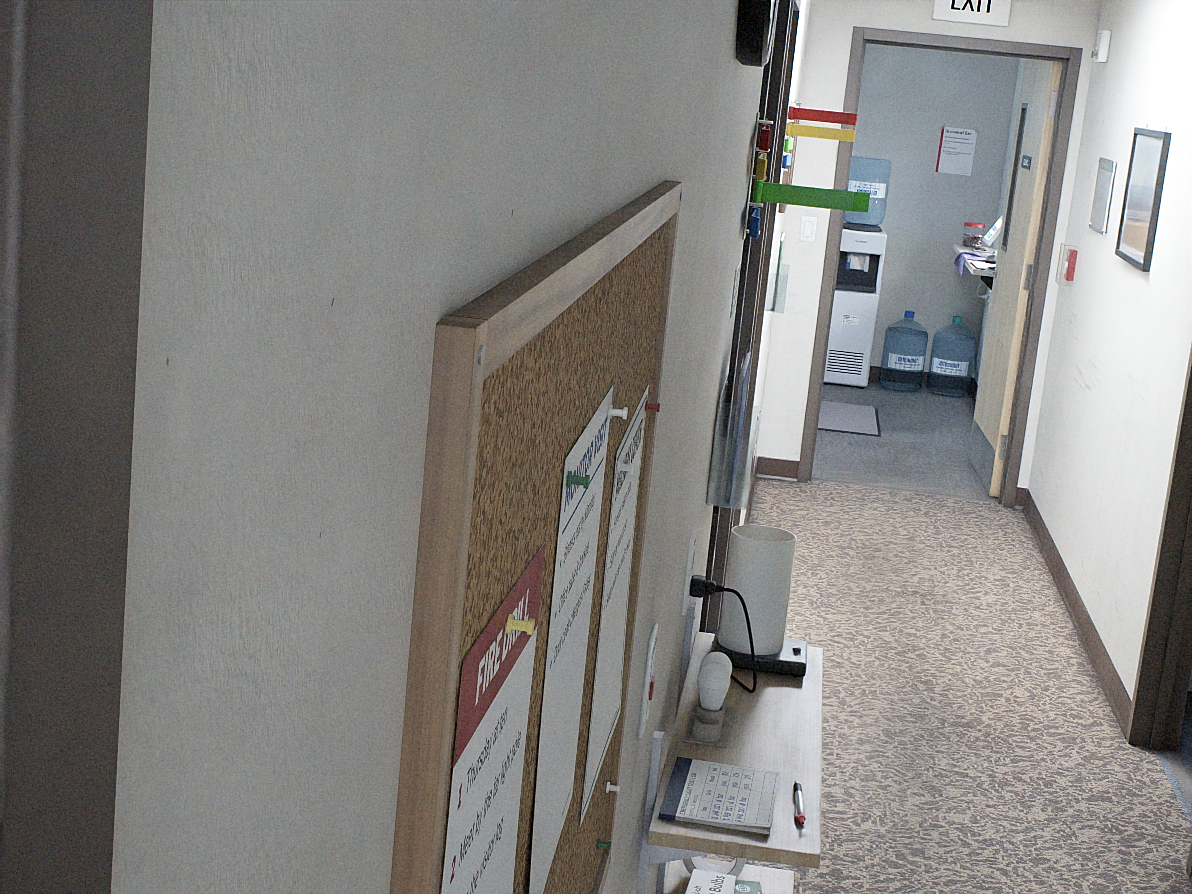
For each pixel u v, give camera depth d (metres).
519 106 0.738
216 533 0.406
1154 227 6.093
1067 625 6.670
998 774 5.139
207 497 0.396
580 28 0.888
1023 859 4.582
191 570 0.391
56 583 0.286
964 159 11.350
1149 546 5.585
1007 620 6.657
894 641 6.270
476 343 0.624
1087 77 8.087
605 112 1.030
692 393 2.306
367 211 0.507
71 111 0.270
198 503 0.390
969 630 6.486
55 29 0.261
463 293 0.666
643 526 1.533
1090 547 6.615
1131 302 6.392
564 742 1.130
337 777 0.556
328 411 0.491
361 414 0.530
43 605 0.282
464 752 0.735
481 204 0.680
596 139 1.004
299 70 0.426
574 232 0.959
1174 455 5.330
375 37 0.493
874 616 6.540
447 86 0.594
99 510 0.301
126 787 0.367
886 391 11.361
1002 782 5.082
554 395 0.887
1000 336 8.861
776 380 8.513
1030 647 6.358
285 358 0.443
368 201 0.507
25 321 0.263
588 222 1.014
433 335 0.620
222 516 0.408
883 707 5.595
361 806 0.596
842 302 11.253
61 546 0.287
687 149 1.702
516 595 0.831
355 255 0.500
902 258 11.513
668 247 1.486
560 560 0.987
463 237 0.653
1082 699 5.858
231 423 0.407
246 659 0.441
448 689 0.653
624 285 1.167
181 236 0.360
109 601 0.310
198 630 0.401
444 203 0.612
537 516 0.878
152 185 0.341
